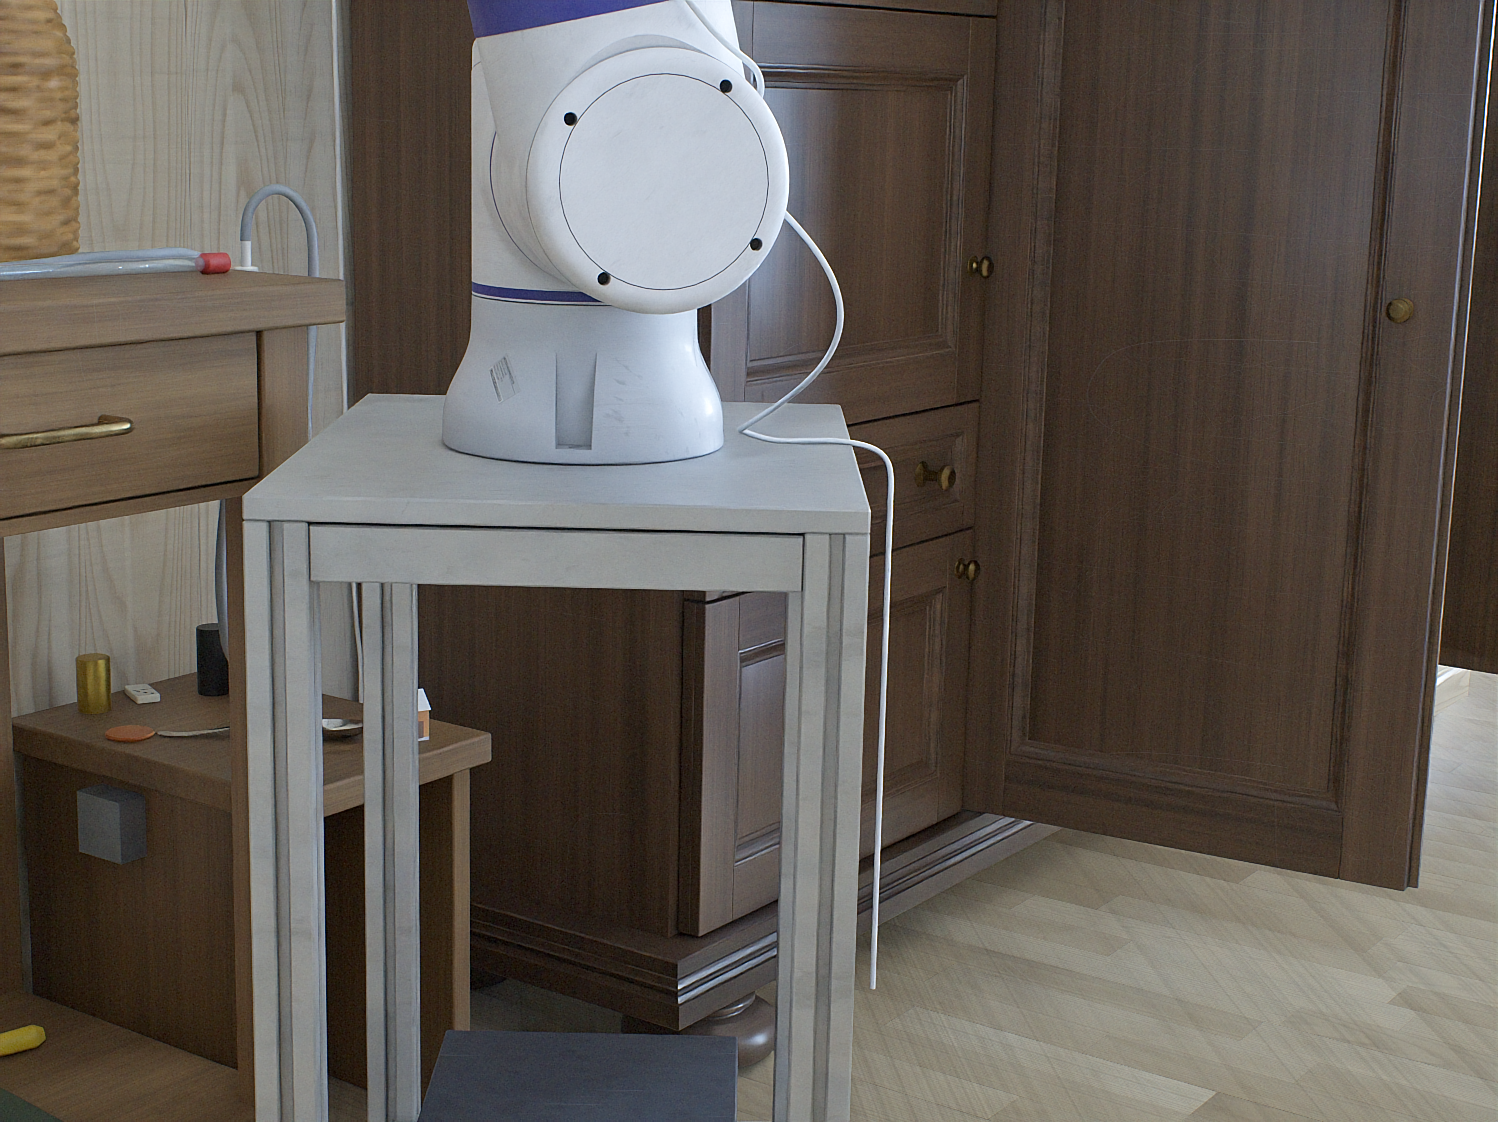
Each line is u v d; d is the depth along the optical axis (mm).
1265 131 2533
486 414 1555
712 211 1358
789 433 1706
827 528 1409
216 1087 2009
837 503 1423
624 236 1348
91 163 2237
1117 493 2689
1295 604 2606
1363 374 2522
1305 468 2574
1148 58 2584
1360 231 2500
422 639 2545
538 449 1540
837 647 1431
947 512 2706
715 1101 1778
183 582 2407
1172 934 2857
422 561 1415
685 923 2405
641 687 2374
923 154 2574
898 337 2584
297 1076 1482
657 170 1345
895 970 2718
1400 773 2566
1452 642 3614
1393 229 2470
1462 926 2909
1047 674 2772
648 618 2355
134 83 2267
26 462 1653
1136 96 2598
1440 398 2475
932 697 2752
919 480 2660
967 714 2821
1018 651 2778
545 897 2498
